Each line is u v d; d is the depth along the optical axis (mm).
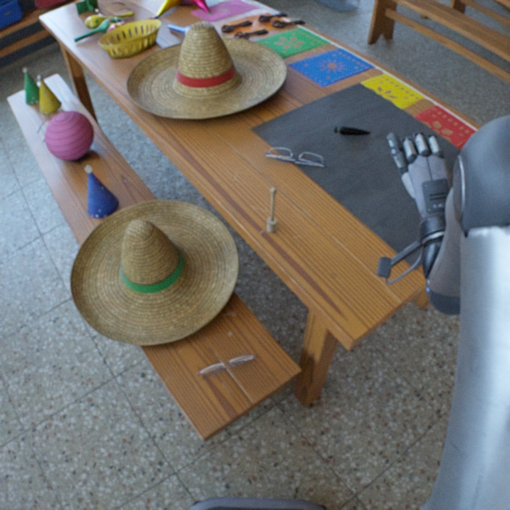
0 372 1429
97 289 1118
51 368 1446
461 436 205
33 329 1539
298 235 847
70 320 1565
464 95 2470
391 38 2913
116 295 1106
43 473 1216
